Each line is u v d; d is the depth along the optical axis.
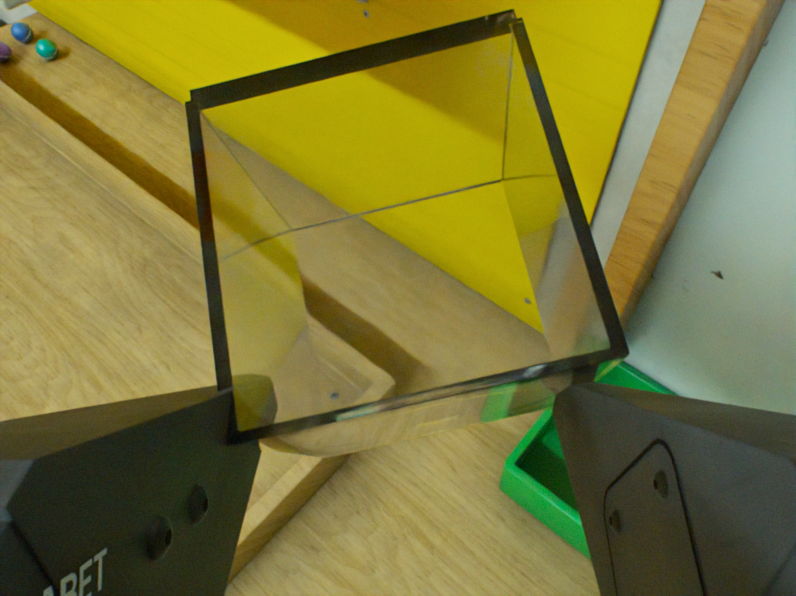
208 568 0.104
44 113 0.705
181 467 0.092
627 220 0.314
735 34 0.223
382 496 0.438
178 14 0.580
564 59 0.330
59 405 0.474
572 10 0.309
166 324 0.517
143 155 0.659
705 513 0.072
